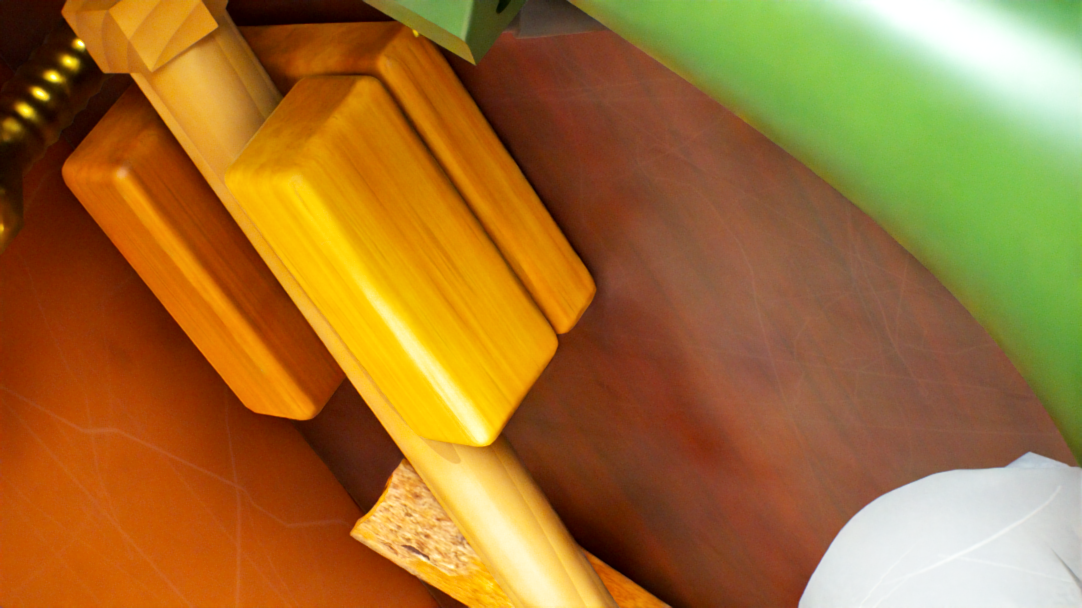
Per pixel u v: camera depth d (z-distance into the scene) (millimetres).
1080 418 206
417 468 405
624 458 432
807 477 402
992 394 352
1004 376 347
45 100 398
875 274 345
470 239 367
